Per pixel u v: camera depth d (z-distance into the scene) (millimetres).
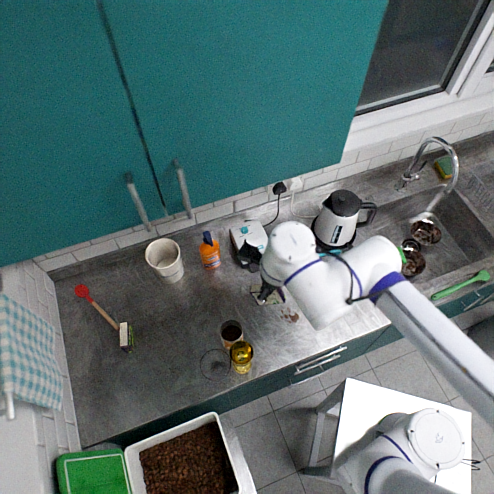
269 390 1927
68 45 532
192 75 640
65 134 642
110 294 1478
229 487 1317
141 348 1379
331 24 659
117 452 1220
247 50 640
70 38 525
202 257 1445
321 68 729
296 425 2090
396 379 2212
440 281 1515
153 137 715
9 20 483
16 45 508
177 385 1318
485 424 2101
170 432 1302
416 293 810
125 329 1338
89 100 609
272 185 1449
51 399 988
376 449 1125
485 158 1831
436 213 1885
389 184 1749
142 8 528
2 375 821
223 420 1531
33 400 919
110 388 1311
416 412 1147
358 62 751
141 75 607
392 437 1141
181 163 797
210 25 583
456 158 1373
